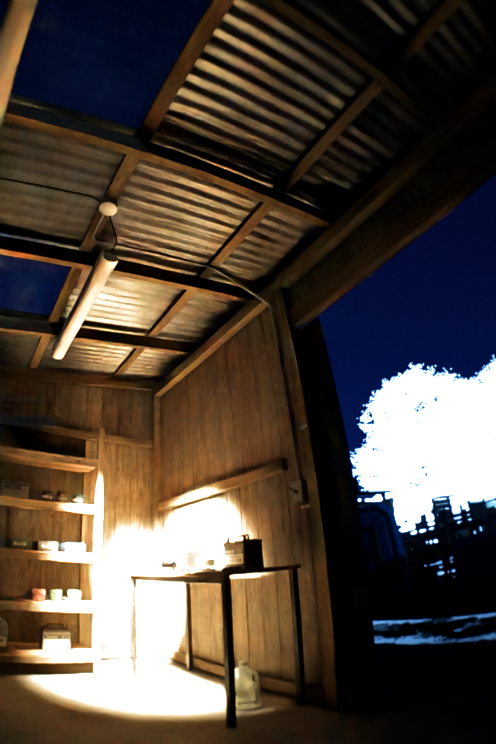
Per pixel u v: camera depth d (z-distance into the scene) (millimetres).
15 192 1922
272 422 2447
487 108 1376
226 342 3153
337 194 2179
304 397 2165
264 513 2294
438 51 1357
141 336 3287
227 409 2932
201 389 3343
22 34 1062
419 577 3539
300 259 2427
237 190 1919
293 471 2175
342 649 1493
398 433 20026
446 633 2131
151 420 3945
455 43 1301
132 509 3412
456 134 1527
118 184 1930
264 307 2773
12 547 2470
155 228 2297
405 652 1989
